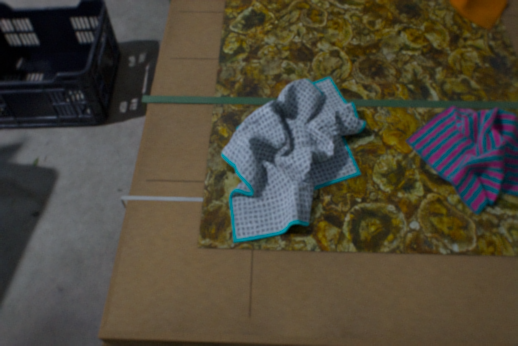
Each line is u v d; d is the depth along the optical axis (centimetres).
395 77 87.0
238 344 61.5
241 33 94.5
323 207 71.6
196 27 95.9
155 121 81.9
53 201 137.8
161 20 183.7
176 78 87.7
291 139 77.1
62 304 120.4
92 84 141.4
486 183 72.3
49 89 140.4
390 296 63.8
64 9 157.8
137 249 68.2
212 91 85.8
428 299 63.5
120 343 63.0
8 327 117.2
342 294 64.1
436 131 79.4
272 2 100.0
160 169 76.1
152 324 62.1
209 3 100.3
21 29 181.6
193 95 85.3
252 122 77.9
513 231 69.0
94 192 139.4
